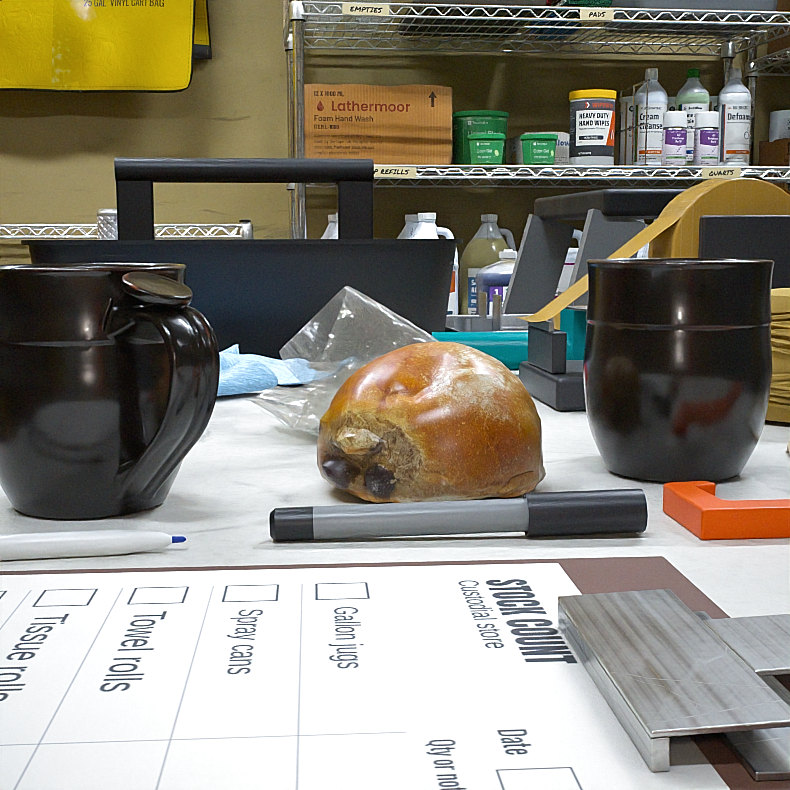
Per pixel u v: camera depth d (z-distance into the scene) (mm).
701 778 233
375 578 370
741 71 3204
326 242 1011
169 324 424
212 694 276
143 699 274
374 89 2749
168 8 2885
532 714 265
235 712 266
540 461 492
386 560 403
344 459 486
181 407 427
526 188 3173
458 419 466
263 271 1016
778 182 2889
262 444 630
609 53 3115
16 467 452
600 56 3150
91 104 3004
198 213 3073
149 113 3024
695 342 502
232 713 265
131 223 1125
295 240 1008
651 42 3163
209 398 435
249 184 3080
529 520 425
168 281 447
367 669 292
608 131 2745
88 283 438
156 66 2898
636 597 318
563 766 238
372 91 2749
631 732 250
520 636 316
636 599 317
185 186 3060
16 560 404
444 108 2779
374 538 432
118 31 2871
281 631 321
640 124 2892
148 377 454
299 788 229
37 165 3007
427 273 1035
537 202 1831
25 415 443
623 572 377
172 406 425
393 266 1030
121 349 446
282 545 423
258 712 266
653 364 507
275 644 310
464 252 3020
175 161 1119
